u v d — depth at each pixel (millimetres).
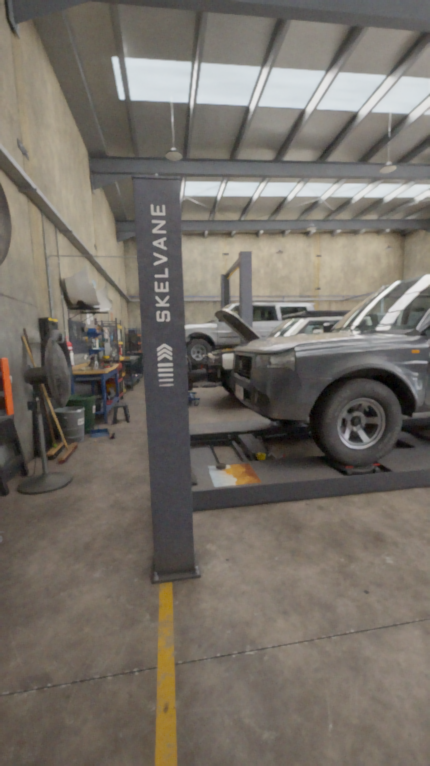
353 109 7150
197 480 2774
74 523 2478
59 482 3147
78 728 1157
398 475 2860
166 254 1660
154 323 1696
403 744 1088
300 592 1750
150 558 2055
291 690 1264
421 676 1303
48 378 2879
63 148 5789
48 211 4559
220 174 8425
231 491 2627
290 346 2802
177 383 1757
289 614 1612
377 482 2835
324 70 5983
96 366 5795
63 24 4677
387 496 2772
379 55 5727
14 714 1205
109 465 3634
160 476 1811
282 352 2801
